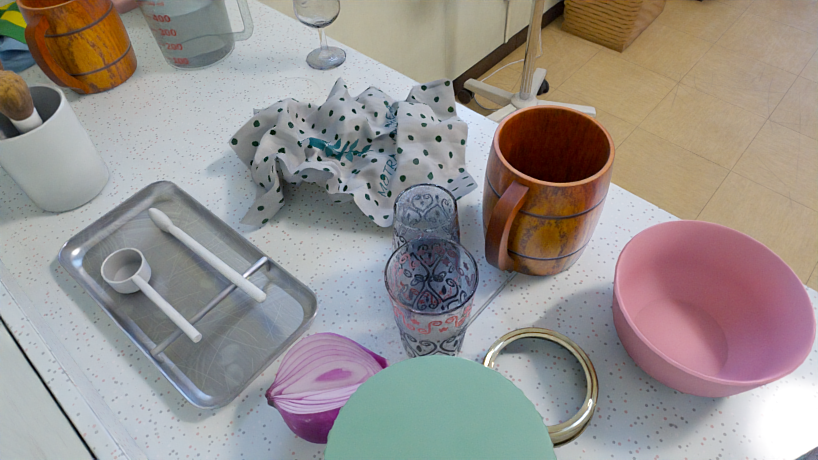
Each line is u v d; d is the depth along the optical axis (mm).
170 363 415
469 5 1670
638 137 1704
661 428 371
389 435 269
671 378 348
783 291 373
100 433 325
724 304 413
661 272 426
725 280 412
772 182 1564
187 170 550
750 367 376
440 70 1734
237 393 389
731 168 1605
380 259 471
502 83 1902
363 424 273
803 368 392
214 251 481
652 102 1806
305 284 458
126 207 508
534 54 1527
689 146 1670
